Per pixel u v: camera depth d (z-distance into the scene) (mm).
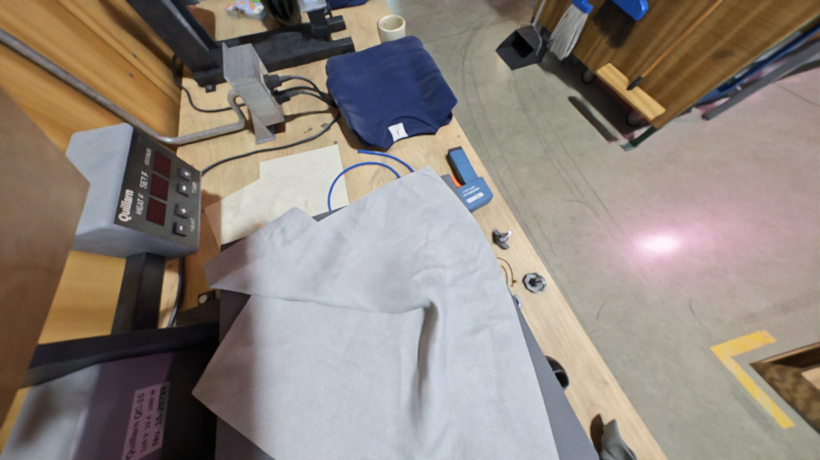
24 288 139
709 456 913
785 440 932
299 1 689
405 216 340
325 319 285
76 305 363
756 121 1545
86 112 465
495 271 301
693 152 1471
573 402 364
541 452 229
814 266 1176
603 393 368
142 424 282
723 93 1417
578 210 1340
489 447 231
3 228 129
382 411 245
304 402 251
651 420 953
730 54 1066
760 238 1238
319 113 652
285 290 291
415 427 230
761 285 1147
